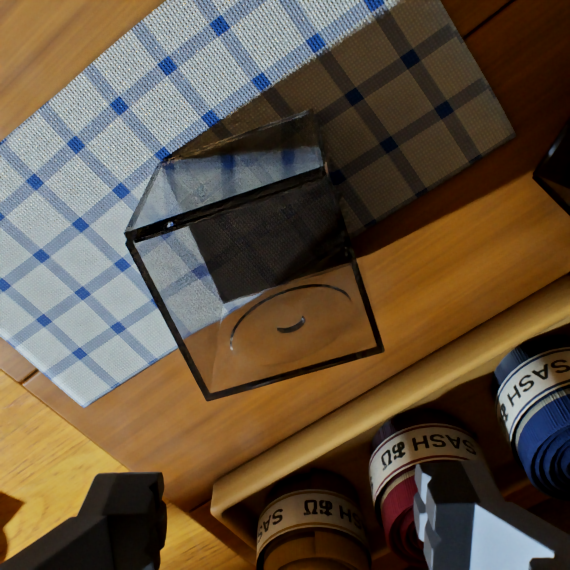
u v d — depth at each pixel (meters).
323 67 0.264
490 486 0.130
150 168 0.286
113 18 0.256
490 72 0.268
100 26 0.258
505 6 0.256
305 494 0.358
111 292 0.319
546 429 0.285
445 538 0.128
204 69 0.264
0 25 0.257
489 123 0.276
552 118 0.278
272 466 0.360
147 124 0.276
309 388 0.354
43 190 0.291
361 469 0.378
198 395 0.356
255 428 0.369
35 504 0.472
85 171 0.286
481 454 0.331
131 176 0.288
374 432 0.363
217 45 0.259
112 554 0.128
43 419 0.430
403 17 0.254
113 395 0.356
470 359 0.317
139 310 0.325
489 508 0.123
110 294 0.320
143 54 0.261
